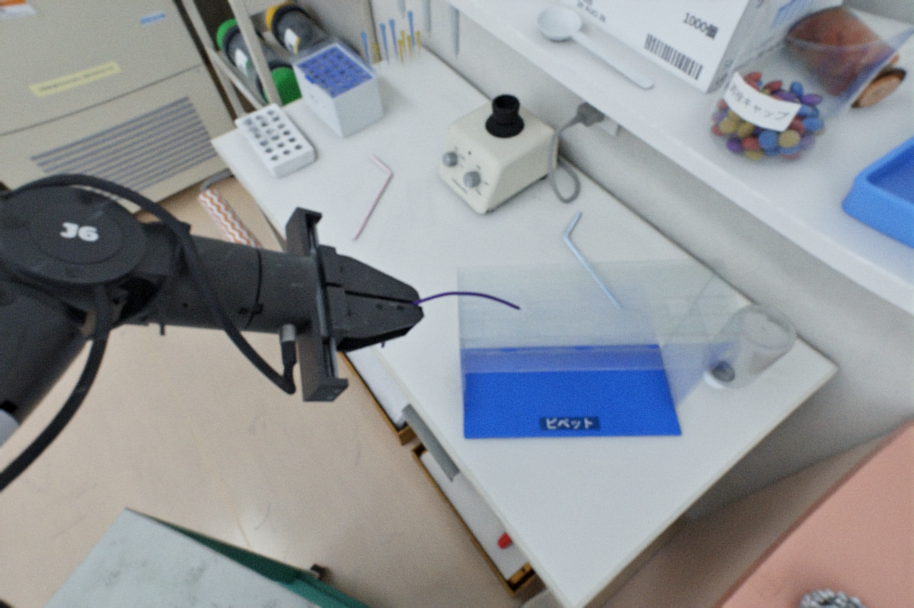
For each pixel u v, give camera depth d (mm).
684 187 731
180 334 1663
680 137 412
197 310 314
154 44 1512
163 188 1816
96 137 1582
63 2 1360
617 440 640
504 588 1265
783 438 852
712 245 748
